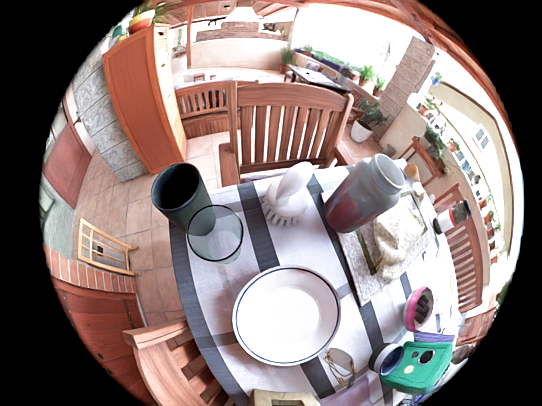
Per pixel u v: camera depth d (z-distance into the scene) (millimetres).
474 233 414
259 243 276
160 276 760
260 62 3603
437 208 741
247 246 269
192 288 210
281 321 209
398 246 272
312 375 157
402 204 408
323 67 2620
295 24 2417
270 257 267
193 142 1369
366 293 256
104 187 877
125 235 790
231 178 501
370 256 299
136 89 438
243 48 2950
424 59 662
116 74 234
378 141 2135
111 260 504
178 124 1047
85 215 646
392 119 1719
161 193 184
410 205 418
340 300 247
